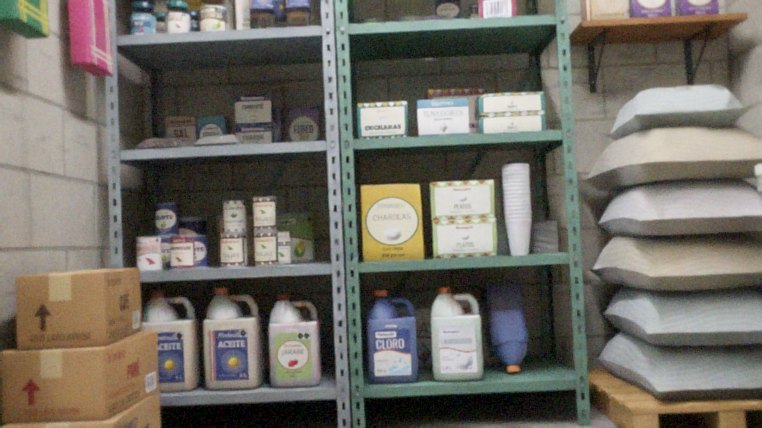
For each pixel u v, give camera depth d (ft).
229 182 8.940
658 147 6.883
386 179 8.906
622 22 8.071
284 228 8.147
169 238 7.830
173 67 8.795
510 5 7.626
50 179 6.473
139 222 8.717
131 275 6.188
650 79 8.894
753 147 6.935
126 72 8.491
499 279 8.831
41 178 6.307
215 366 7.440
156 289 8.903
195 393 7.351
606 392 7.392
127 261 8.255
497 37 8.095
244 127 8.420
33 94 6.240
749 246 6.966
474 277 8.837
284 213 8.146
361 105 7.532
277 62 8.773
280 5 7.946
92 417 5.323
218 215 8.926
